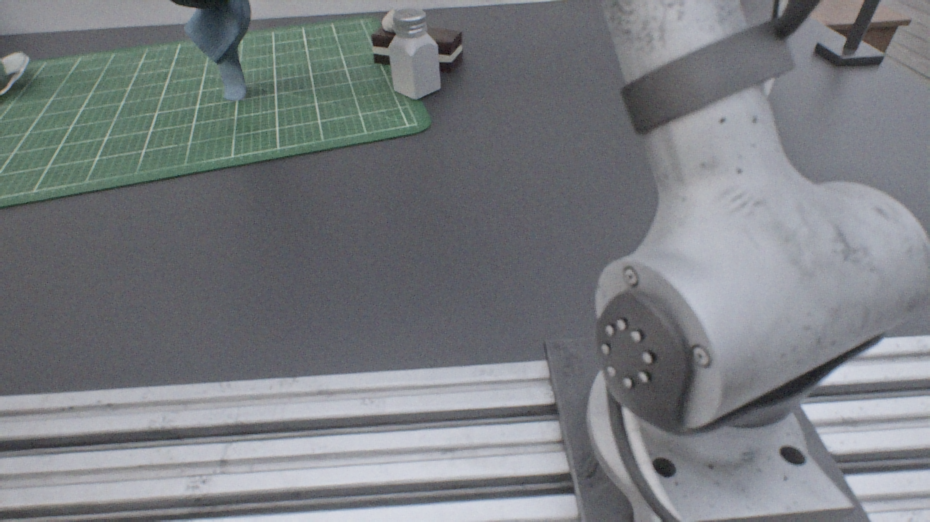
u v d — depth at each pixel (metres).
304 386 0.314
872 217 0.190
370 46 0.809
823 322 0.174
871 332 0.191
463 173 0.535
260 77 0.737
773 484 0.226
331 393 0.314
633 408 0.197
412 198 0.506
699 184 0.187
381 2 0.931
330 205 0.503
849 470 0.285
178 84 0.731
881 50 1.524
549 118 0.615
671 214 0.194
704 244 0.179
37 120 0.665
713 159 0.183
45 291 0.430
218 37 0.616
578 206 0.485
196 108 0.671
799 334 0.171
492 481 0.272
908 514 0.246
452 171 0.539
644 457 0.216
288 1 0.922
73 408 0.311
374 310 0.399
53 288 0.432
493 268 0.428
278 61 0.779
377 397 0.306
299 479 0.271
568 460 0.268
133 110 0.674
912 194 0.477
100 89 0.729
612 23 0.200
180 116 0.656
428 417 0.304
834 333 0.178
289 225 0.482
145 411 0.312
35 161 0.587
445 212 0.487
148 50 0.838
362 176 0.539
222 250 0.460
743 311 0.165
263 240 0.468
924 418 0.286
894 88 0.634
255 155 0.576
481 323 0.384
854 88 0.639
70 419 0.304
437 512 0.256
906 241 0.187
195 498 0.269
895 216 0.191
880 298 0.183
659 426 0.193
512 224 0.469
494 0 0.938
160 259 0.454
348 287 0.418
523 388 0.306
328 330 0.386
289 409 0.302
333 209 0.498
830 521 0.228
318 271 0.434
